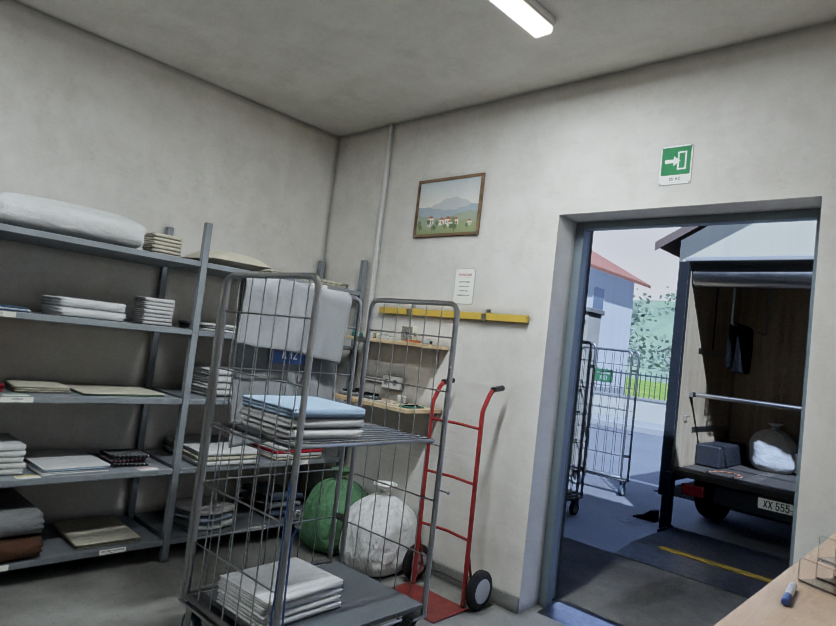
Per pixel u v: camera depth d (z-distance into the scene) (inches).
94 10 123.87
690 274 212.19
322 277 180.66
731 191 106.68
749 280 200.03
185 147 150.94
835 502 91.38
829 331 94.46
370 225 170.64
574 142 129.28
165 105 146.91
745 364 218.98
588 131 127.31
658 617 131.24
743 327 217.02
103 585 115.98
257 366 109.62
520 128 139.34
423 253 155.43
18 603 105.39
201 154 154.01
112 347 140.61
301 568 101.93
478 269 142.74
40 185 128.67
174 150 148.98
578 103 129.75
